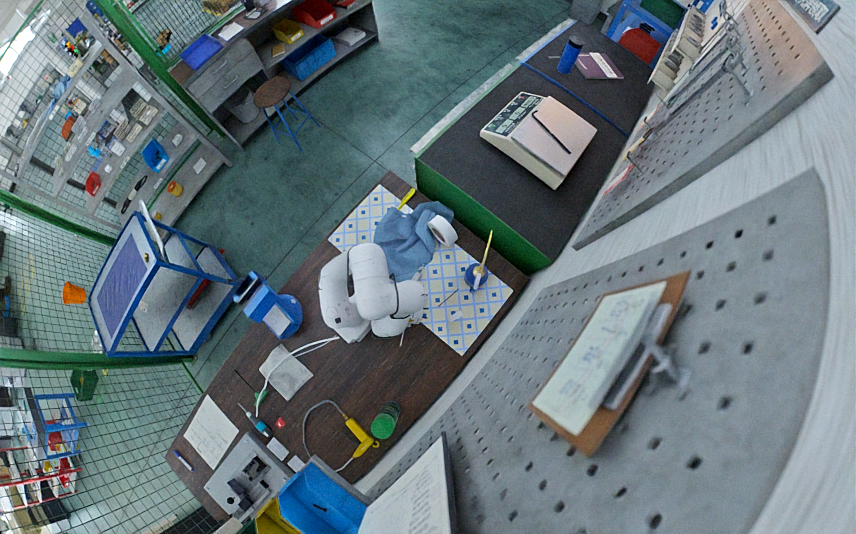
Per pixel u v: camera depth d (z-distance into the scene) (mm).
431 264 1033
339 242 1053
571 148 859
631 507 104
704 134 308
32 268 1893
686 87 396
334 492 424
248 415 878
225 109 2027
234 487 745
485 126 952
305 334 978
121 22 713
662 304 186
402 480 399
